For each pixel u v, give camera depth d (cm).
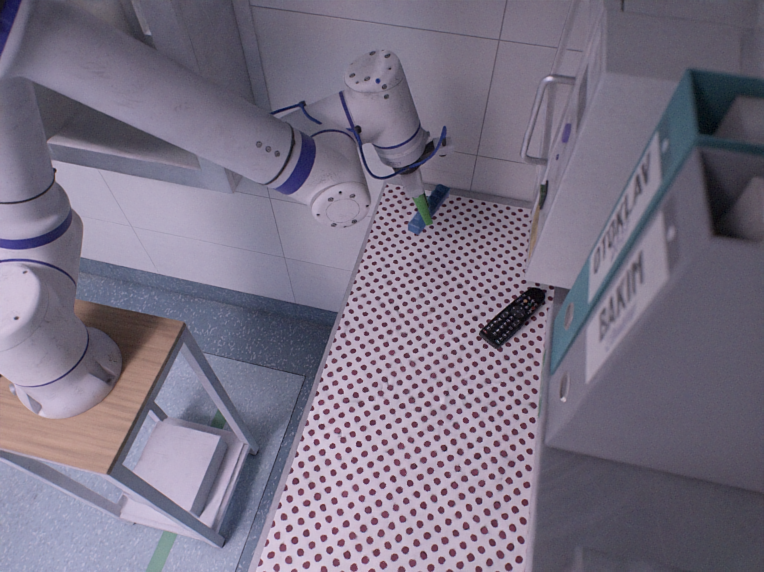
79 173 178.0
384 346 115.0
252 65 125.4
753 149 30.2
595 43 56.0
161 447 167.9
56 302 93.7
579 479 50.7
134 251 211.5
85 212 196.9
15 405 107.6
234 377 208.8
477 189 140.7
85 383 103.9
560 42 91.9
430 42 110.7
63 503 182.2
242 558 172.9
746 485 49.3
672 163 33.2
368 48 115.2
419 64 115.4
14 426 105.2
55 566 171.3
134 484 111.1
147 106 64.4
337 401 107.9
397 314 119.6
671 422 42.6
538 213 74.3
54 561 172.2
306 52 119.7
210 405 202.2
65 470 188.4
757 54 50.4
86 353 102.5
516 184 136.1
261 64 124.7
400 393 108.9
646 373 37.5
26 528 177.7
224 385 206.9
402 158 99.2
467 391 109.2
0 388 109.7
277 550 92.5
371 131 92.7
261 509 181.4
